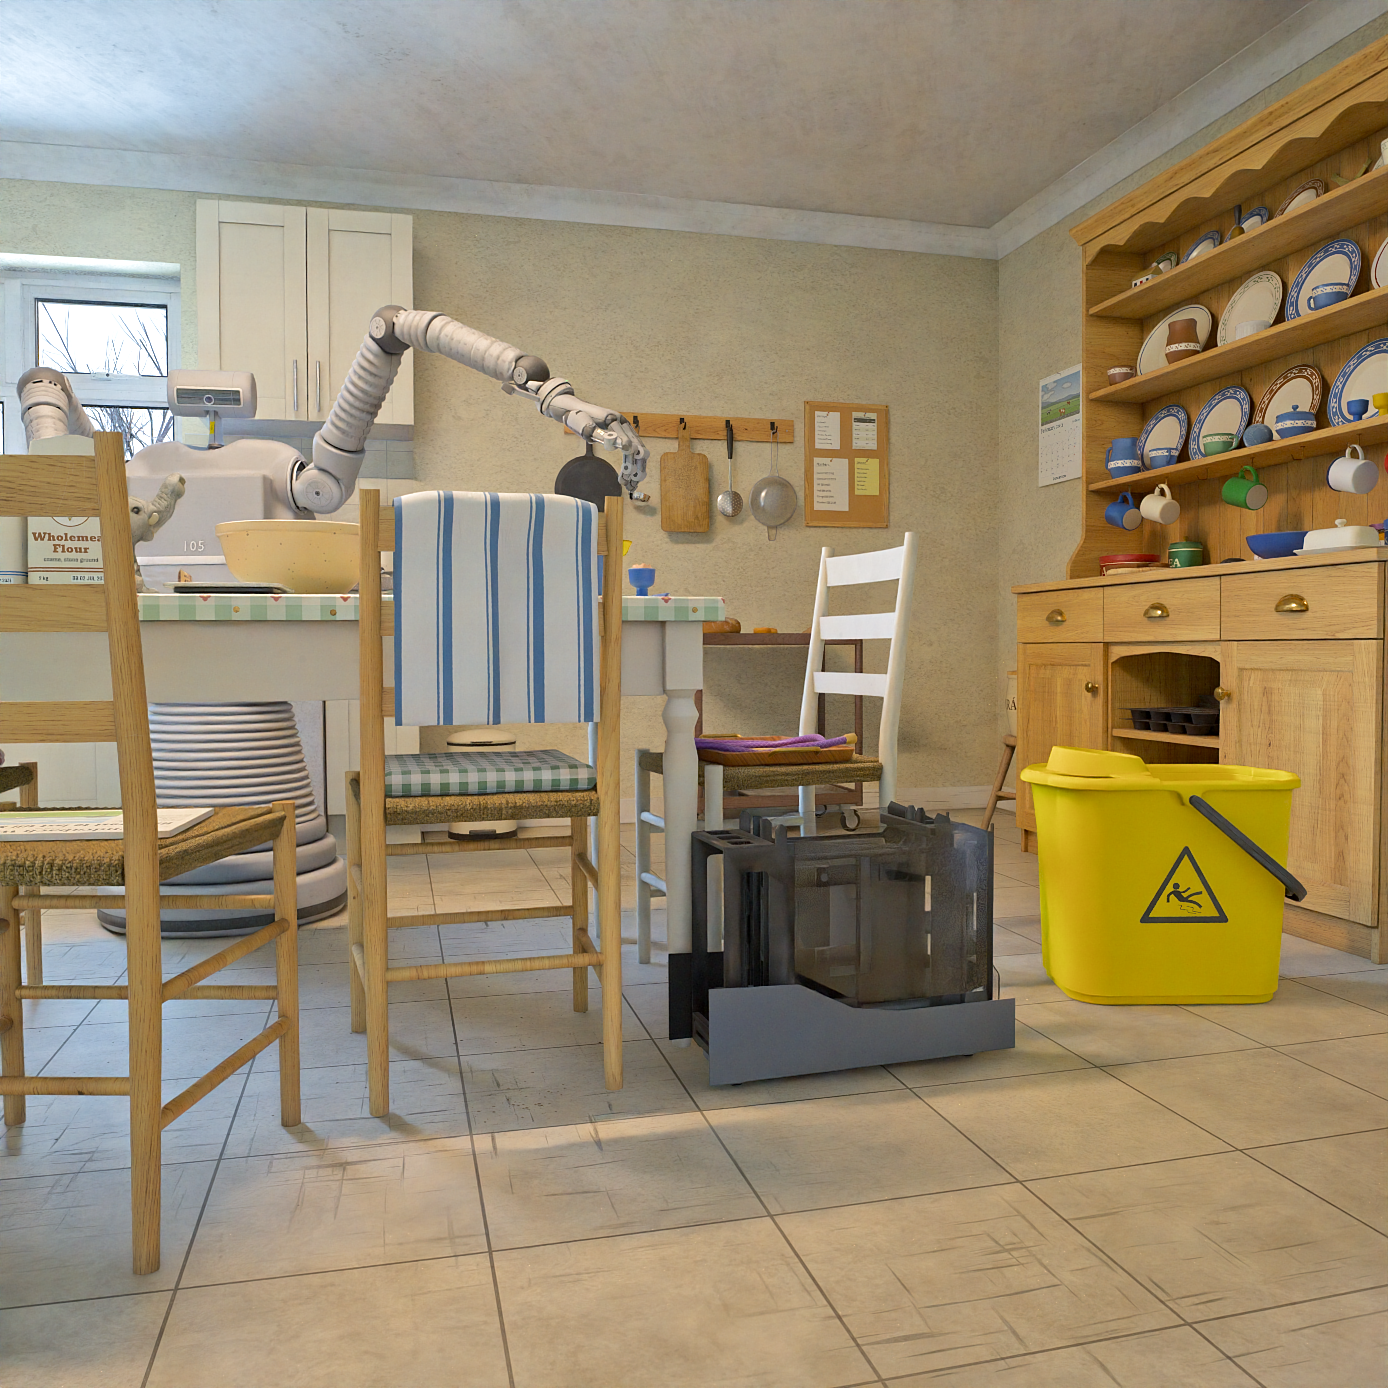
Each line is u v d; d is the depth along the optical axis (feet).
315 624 5.934
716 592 15.186
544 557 5.513
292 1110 5.399
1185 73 11.359
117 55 10.881
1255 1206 4.560
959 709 16.113
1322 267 10.230
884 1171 4.920
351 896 6.727
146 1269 4.088
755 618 15.331
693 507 14.828
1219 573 9.395
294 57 10.991
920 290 15.758
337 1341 3.698
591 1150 5.146
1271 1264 4.122
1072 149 13.148
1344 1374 3.475
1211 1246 4.257
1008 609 15.951
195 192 13.447
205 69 11.187
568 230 14.546
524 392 8.123
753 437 15.171
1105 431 12.713
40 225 13.049
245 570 6.761
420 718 5.349
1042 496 15.065
